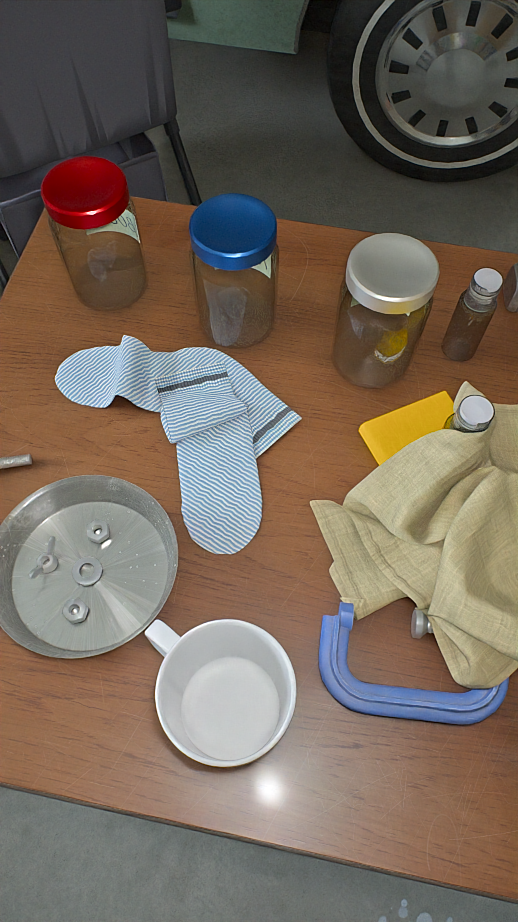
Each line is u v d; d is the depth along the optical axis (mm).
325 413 635
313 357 665
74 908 1072
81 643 522
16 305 692
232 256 556
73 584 544
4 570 538
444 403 624
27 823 1126
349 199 1818
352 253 556
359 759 497
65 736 502
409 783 490
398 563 549
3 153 1061
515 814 481
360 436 624
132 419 630
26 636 509
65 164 603
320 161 1886
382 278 545
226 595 553
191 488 595
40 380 650
